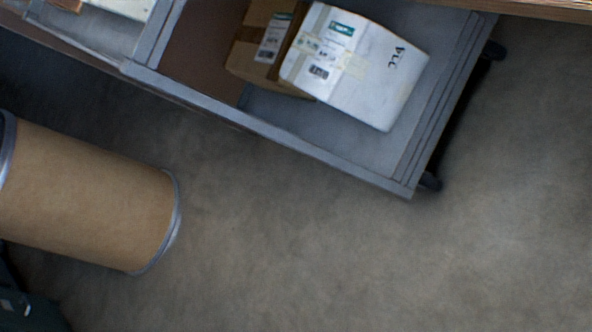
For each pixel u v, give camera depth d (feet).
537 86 5.589
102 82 12.527
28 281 12.093
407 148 5.436
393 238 6.199
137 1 4.251
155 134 10.336
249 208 7.973
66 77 14.016
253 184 8.065
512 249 5.287
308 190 7.288
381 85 5.567
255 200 7.935
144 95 11.050
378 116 5.658
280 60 6.350
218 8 7.709
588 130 5.143
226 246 8.072
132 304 9.243
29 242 8.537
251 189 8.063
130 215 8.763
